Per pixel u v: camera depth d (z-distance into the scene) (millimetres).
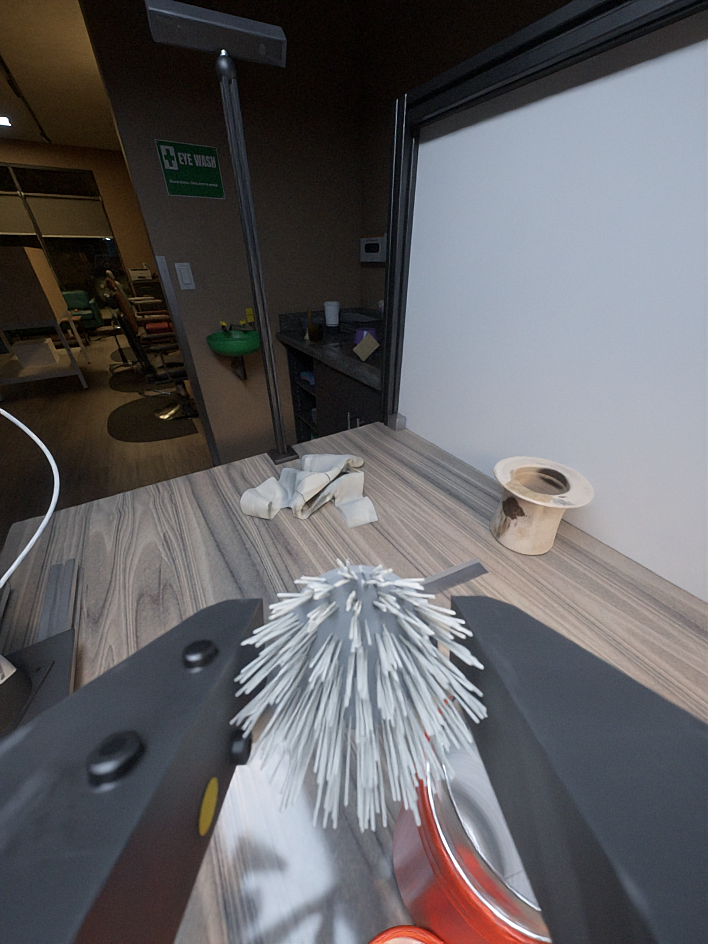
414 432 894
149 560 525
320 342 1746
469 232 589
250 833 276
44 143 5440
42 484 2237
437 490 677
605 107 395
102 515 617
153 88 1291
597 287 454
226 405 2036
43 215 5801
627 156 391
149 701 56
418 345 782
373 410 1350
